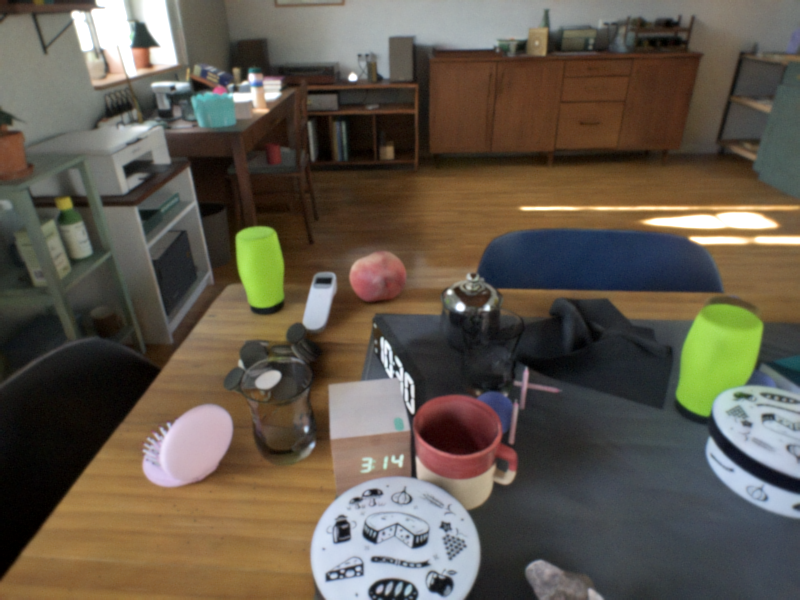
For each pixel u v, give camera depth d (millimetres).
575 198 3651
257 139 2588
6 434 660
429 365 742
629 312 858
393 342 681
